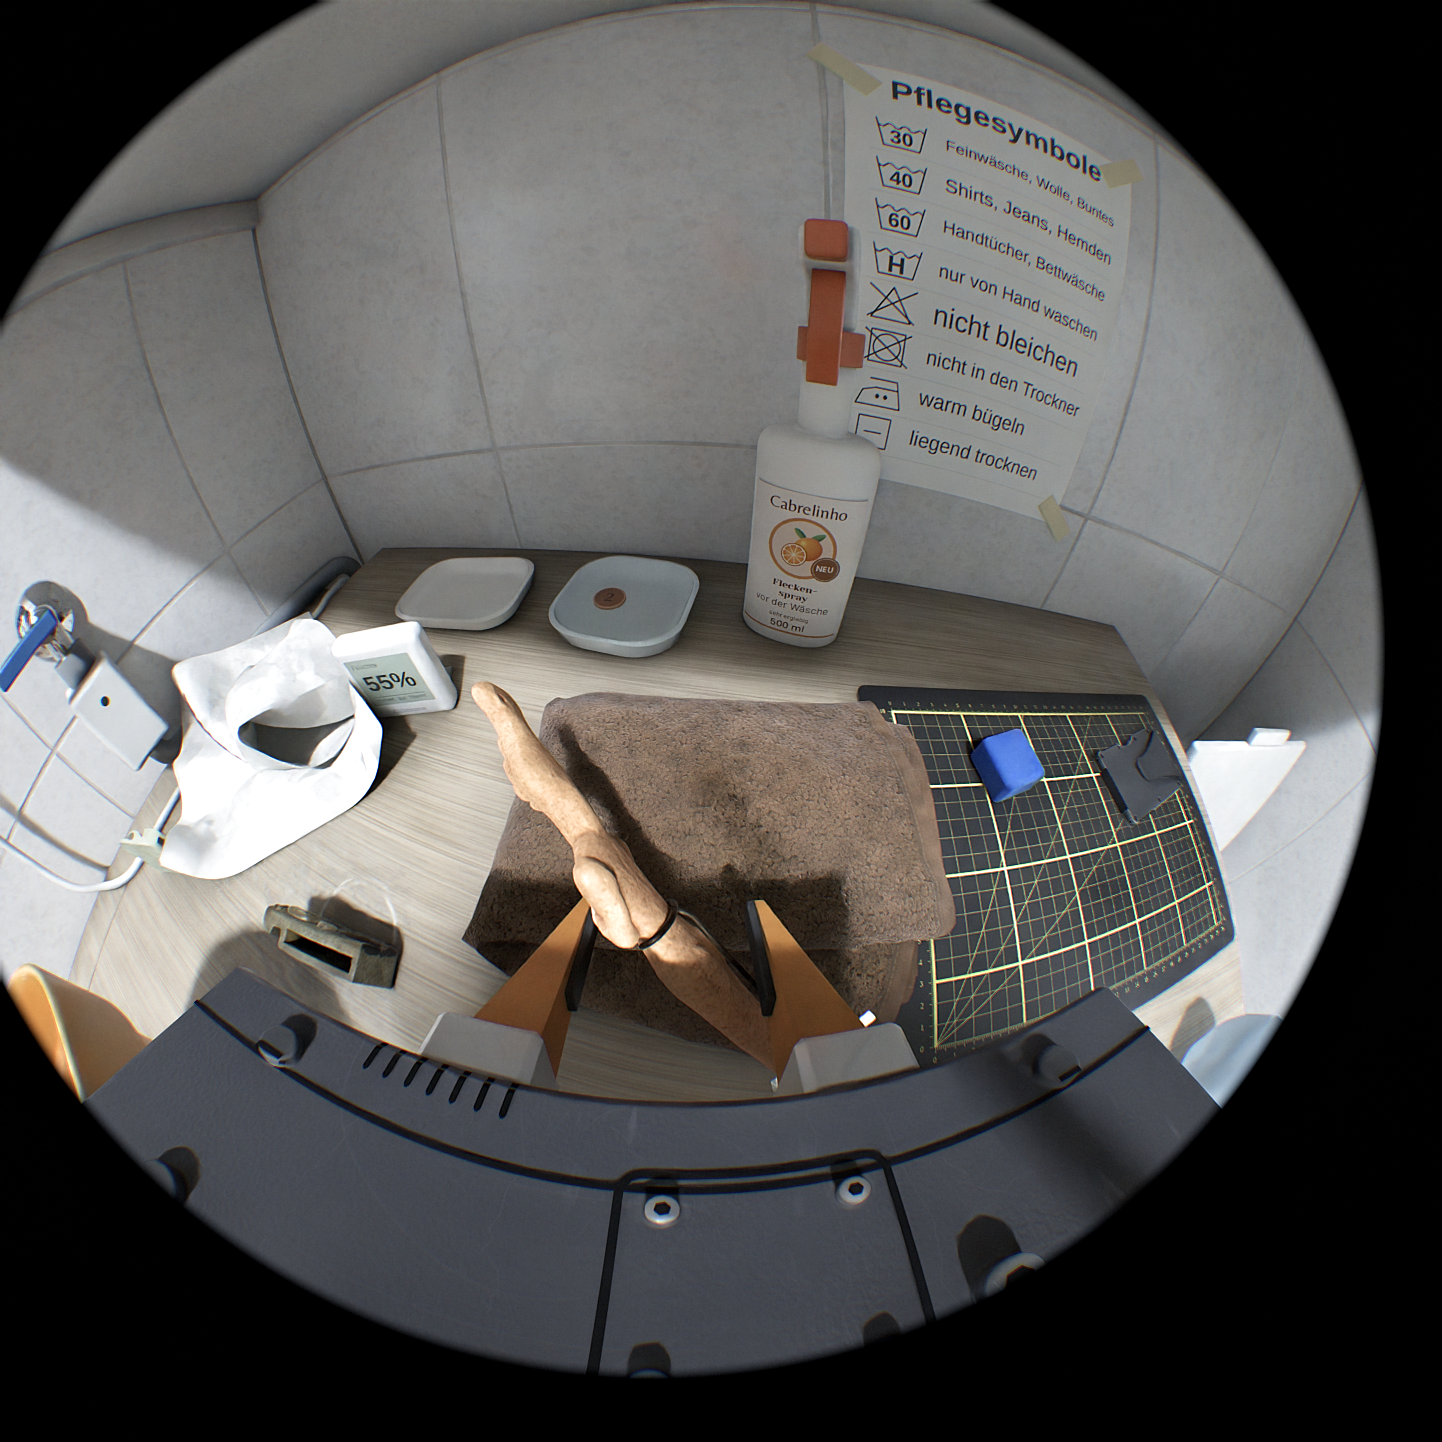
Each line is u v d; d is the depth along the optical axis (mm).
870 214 138
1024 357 163
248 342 212
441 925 153
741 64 78
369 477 356
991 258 128
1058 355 150
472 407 289
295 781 201
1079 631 259
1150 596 226
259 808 180
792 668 255
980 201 103
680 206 163
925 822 146
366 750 197
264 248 165
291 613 323
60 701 101
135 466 147
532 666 269
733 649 270
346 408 300
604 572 324
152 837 119
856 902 125
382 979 121
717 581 324
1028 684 227
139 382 122
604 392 266
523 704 247
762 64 75
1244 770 127
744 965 122
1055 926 115
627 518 339
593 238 185
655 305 215
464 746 226
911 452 240
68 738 106
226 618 273
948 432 221
